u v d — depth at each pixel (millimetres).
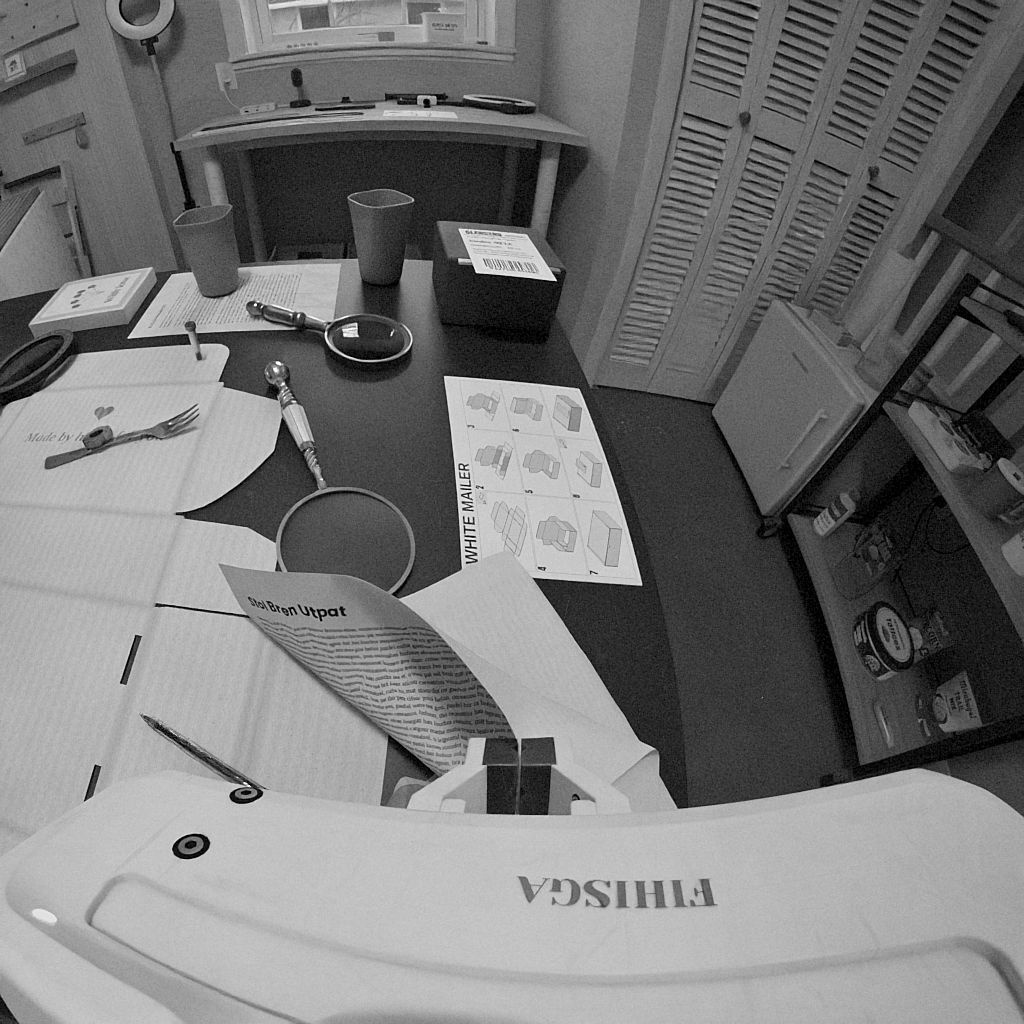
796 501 757
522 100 1060
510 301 384
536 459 313
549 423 331
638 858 50
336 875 71
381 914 59
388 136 1031
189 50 1221
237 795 101
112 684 269
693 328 1018
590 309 1098
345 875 70
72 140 1497
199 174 1660
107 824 94
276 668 259
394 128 963
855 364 565
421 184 1506
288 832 86
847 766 500
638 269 960
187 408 406
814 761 550
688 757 686
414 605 260
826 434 627
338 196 1636
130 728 252
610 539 264
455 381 375
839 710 577
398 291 478
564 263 1179
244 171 1537
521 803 101
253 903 67
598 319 1113
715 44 411
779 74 368
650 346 1138
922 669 426
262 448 361
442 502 307
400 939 53
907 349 497
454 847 70
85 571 322
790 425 760
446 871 65
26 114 1398
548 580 259
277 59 1204
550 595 254
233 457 361
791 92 379
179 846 85
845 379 551
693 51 448
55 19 1042
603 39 598
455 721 184
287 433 370
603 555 259
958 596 362
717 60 435
